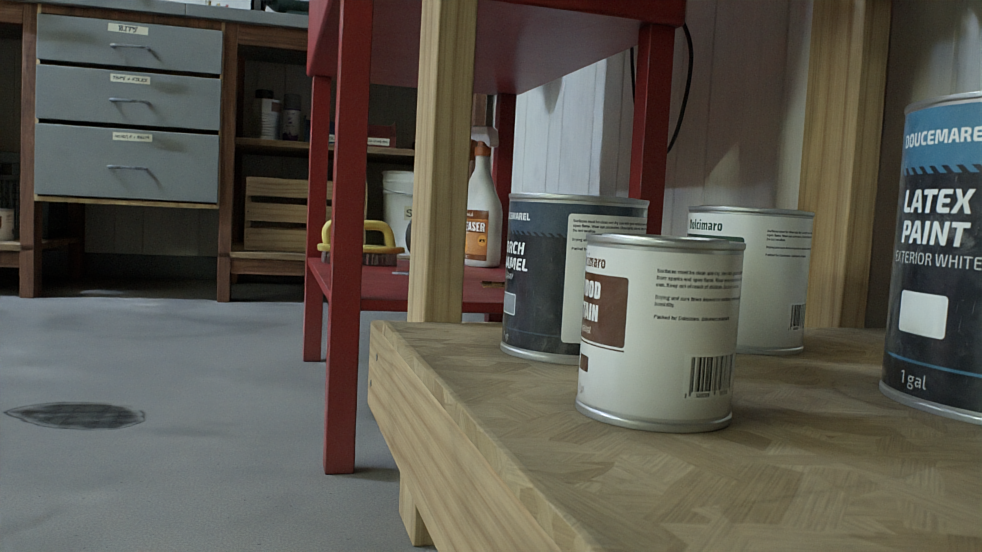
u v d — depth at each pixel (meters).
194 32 2.328
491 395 0.455
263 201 3.087
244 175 3.058
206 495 0.855
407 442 0.580
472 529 0.393
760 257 0.643
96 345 1.649
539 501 0.299
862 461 0.361
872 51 0.842
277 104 2.607
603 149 1.748
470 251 1.569
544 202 0.561
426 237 0.732
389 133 2.866
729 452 0.366
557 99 2.042
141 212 2.970
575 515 0.279
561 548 0.275
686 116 1.398
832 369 0.598
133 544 0.723
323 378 1.463
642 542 0.258
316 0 1.277
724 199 1.272
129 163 2.314
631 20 0.994
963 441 0.404
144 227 2.978
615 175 1.682
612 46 1.152
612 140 1.702
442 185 0.729
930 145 0.473
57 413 1.129
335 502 0.858
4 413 1.114
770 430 0.409
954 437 0.412
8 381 1.299
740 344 0.651
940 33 0.858
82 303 2.250
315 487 0.900
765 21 1.175
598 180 1.770
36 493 0.828
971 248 0.445
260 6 2.677
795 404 0.472
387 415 0.679
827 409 0.463
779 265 0.644
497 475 0.356
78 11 2.255
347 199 0.919
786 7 1.127
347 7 0.899
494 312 0.984
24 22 2.220
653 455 0.355
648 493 0.305
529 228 0.570
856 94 0.843
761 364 0.604
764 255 0.642
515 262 0.584
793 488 0.319
